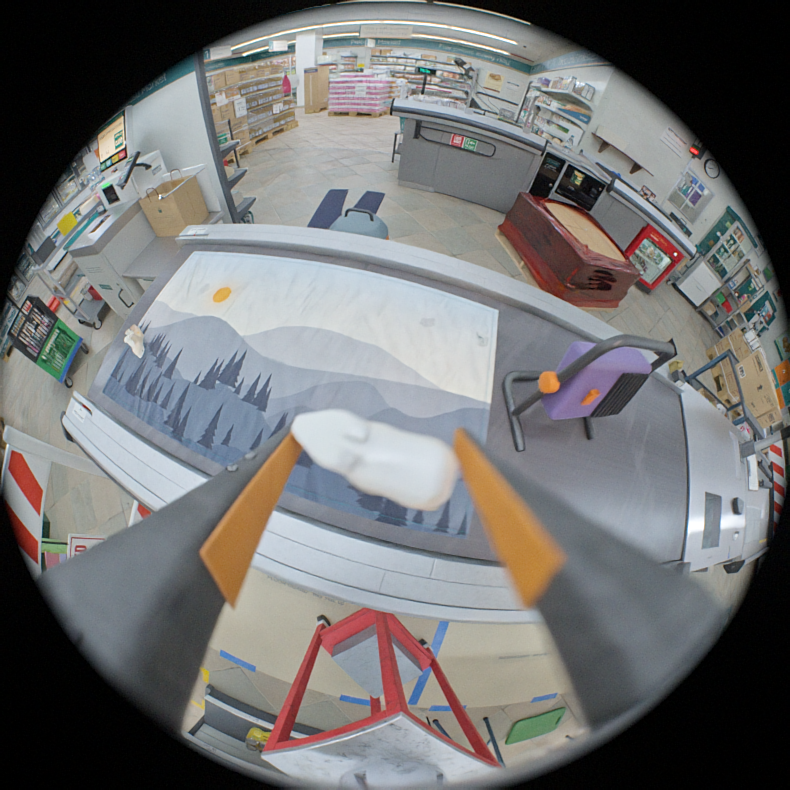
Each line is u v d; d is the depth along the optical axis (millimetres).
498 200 2072
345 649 660
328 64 3245
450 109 1321
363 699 763
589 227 1542
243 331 435
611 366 258
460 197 2175
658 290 2323
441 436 401
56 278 1561
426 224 1942
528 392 446
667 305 2233
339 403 405
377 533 343
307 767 135
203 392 387
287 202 1966
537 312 518
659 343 214
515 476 78
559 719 628
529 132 1296
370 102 3380
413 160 1910
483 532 355
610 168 1771
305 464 367
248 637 834
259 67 1562
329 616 941
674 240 1388
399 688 309
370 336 453
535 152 1443
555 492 384
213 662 725
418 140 1697
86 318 1188
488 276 521
